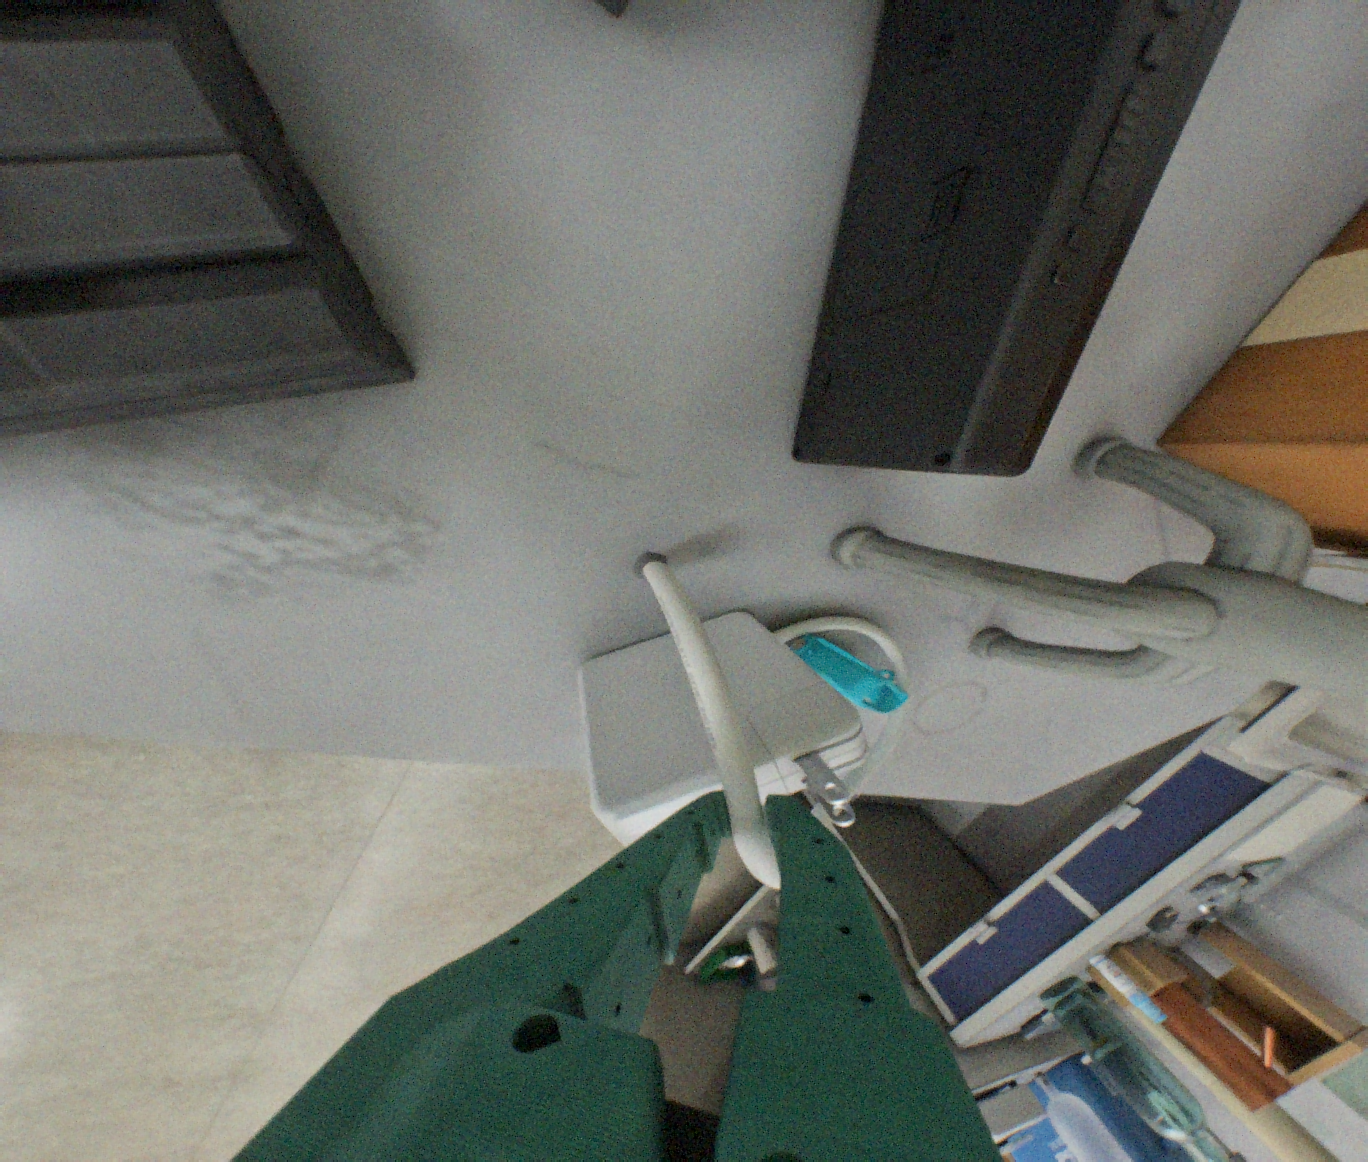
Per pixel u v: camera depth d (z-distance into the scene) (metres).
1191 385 0.203
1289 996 0.755
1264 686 0.394
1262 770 0.668
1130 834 0.752
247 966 1.195
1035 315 0.096
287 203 0.080
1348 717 0.597
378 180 0.103
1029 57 0.087
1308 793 0.621
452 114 0.102
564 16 0.099
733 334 0.140
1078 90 0.082
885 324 0.122
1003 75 0.091
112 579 0.125
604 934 0.061
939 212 0.106
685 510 0.163
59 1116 1.268
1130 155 0.086
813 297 0.141
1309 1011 0.735
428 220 0.109
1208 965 0.937
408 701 0.168
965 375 0.105
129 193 0.070
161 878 0.993
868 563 0.177
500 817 1.194
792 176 0.125
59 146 0.066
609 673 0.165
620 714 0.140
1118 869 0.746
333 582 0.141
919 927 1.021
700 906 1.713
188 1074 1.338
